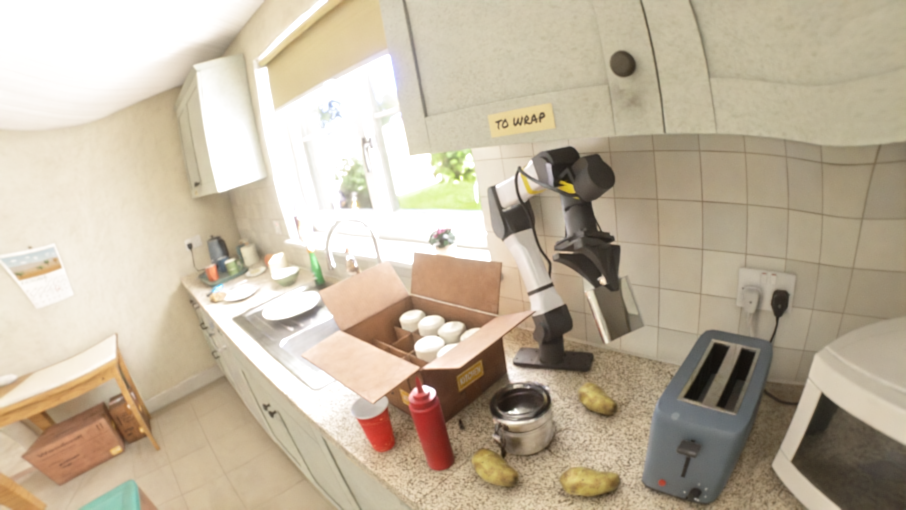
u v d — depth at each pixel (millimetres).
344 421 920
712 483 449
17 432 1730
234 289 2141
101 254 2165
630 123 478
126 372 2265
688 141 694
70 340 1917
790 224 583
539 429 707
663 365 883
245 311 1753
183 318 2783
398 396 912
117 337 2224
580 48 490
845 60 248
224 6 1469
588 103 508
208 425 2380
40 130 1693
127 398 1881
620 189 839
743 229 669
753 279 673
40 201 1728
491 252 1180
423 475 724
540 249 937
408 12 667
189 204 2749
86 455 1712
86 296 2046
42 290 1764
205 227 2872
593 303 699
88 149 1934
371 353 883
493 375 962
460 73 644
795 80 290
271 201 2284
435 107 711
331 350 932
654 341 902
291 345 1420
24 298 1709
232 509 1616
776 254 626
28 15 909
